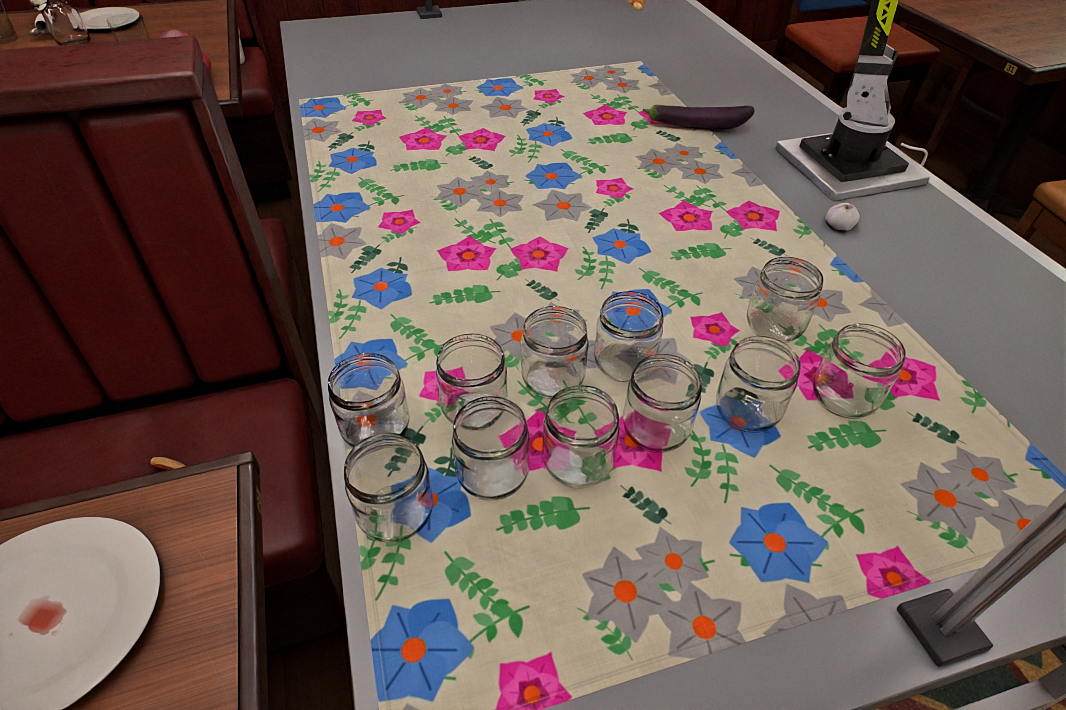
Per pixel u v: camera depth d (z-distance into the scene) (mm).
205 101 1008
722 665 645
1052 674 1185
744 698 625
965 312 1010
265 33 2754
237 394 1337
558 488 779
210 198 1103
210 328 1248
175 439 1258
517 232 1137
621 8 1904
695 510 762
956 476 801
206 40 1833
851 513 763
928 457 820
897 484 792
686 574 708
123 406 1389
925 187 1256
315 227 1139
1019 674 1424
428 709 613
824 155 1271
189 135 1036
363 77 1558
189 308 1211
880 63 1146
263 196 2614
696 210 1192
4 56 987
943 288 1049
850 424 854
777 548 731
